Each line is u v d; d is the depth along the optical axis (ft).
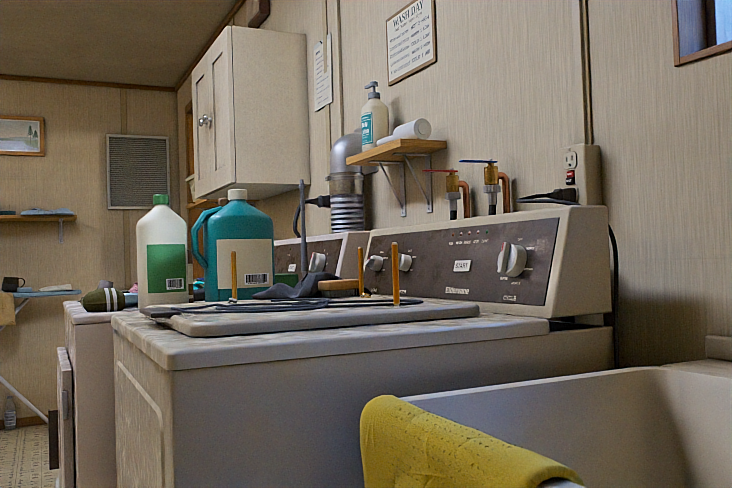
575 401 2.912
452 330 3.005
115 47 13.079
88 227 15.281
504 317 3.376
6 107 14.674
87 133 15.344
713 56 3.321
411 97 6.019
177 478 2.490
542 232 3.457
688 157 3.460
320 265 5.745
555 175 4.356
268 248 5.327
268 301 4.293
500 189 4.666
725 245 3.282
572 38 4.194
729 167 3.255
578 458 2.884
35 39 12.477
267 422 2.641
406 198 6.137
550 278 3.324
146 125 15.894
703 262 3.393
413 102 5.989
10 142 14.632
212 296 5.141
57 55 13.451
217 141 8.541
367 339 2.827
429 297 4.289
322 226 7.984
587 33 4.066
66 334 6.203
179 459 2.495
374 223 6.736
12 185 14.668
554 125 4.355
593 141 4.051
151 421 2.898
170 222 5.004
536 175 4.523
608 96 3.938
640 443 3.038
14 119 14.675
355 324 3.166
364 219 6.943
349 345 2.792
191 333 2.913
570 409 2.896
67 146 15.158
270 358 2.648
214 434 2.553
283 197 9.247
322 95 7.844
